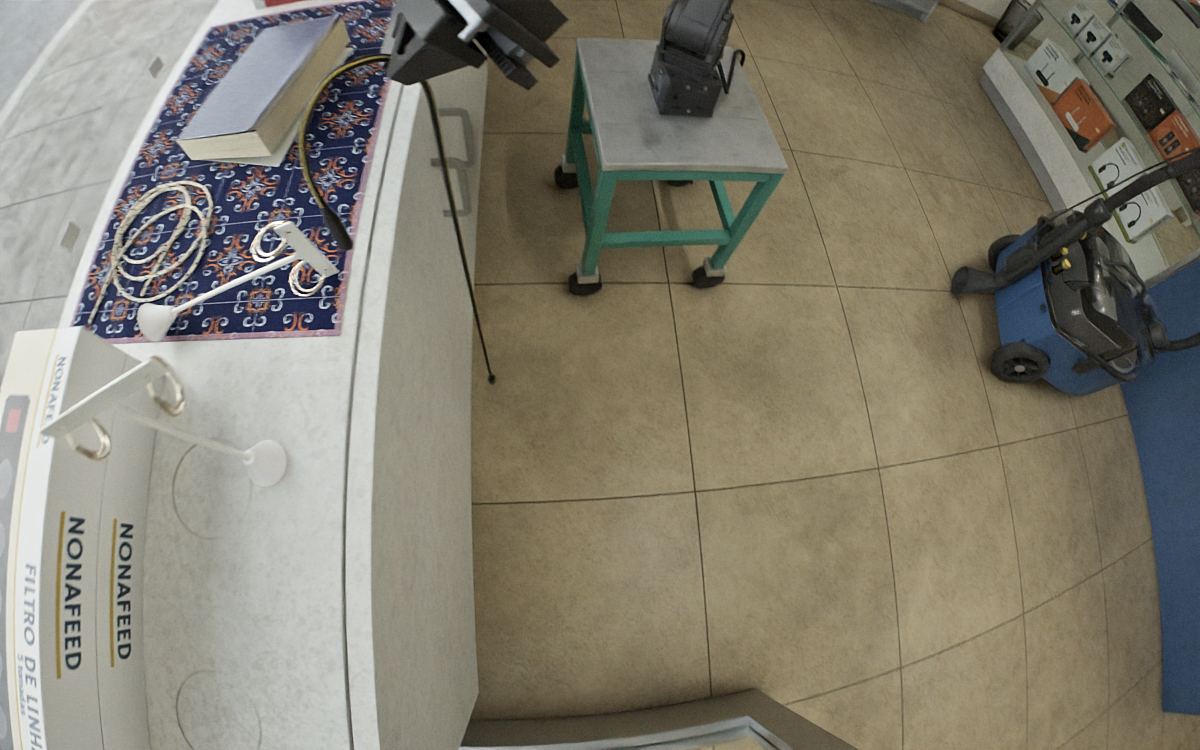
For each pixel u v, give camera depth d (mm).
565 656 775
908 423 997
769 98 1353
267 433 299
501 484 878
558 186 1135
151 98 1180
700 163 675
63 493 190
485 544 836
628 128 687
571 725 686
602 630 797
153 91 1193
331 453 299
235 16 469
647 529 871
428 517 460
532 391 948
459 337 738
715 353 1014
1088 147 1265
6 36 1596
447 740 418
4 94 1377
